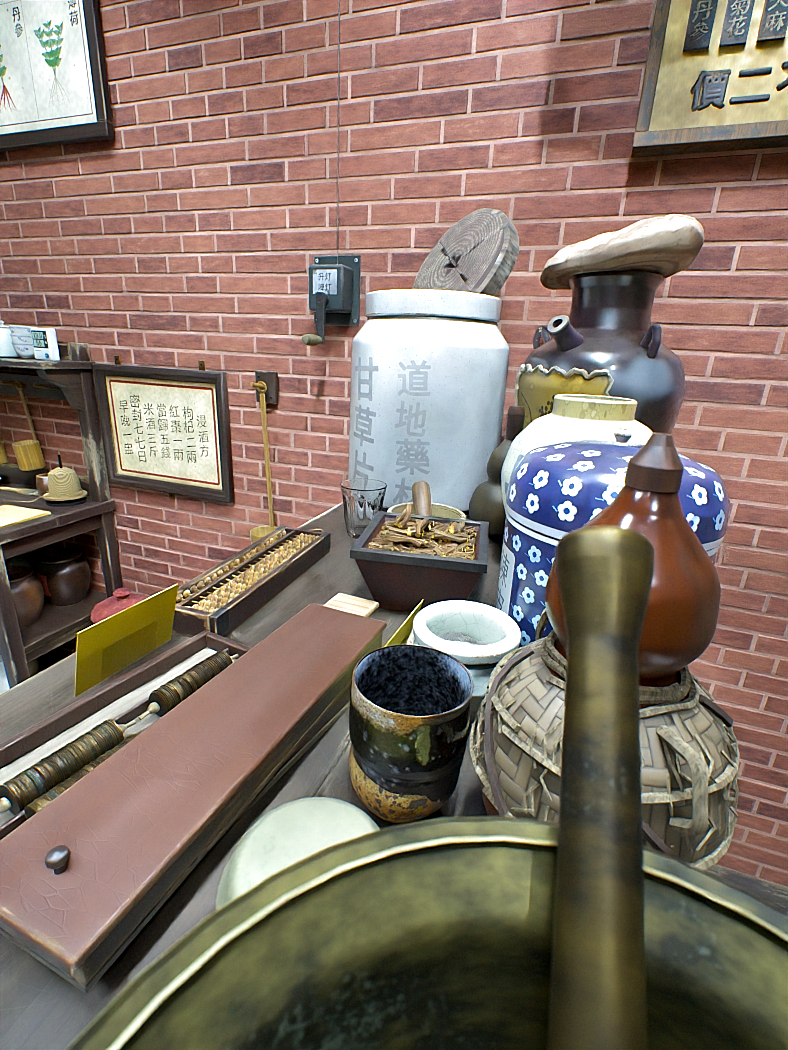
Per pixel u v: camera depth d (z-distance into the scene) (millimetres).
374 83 1048
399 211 1103
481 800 368
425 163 1059
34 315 1547
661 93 864
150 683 467
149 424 1504
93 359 1516
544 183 998
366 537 626
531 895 112
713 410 1011
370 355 872
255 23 1093
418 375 841
